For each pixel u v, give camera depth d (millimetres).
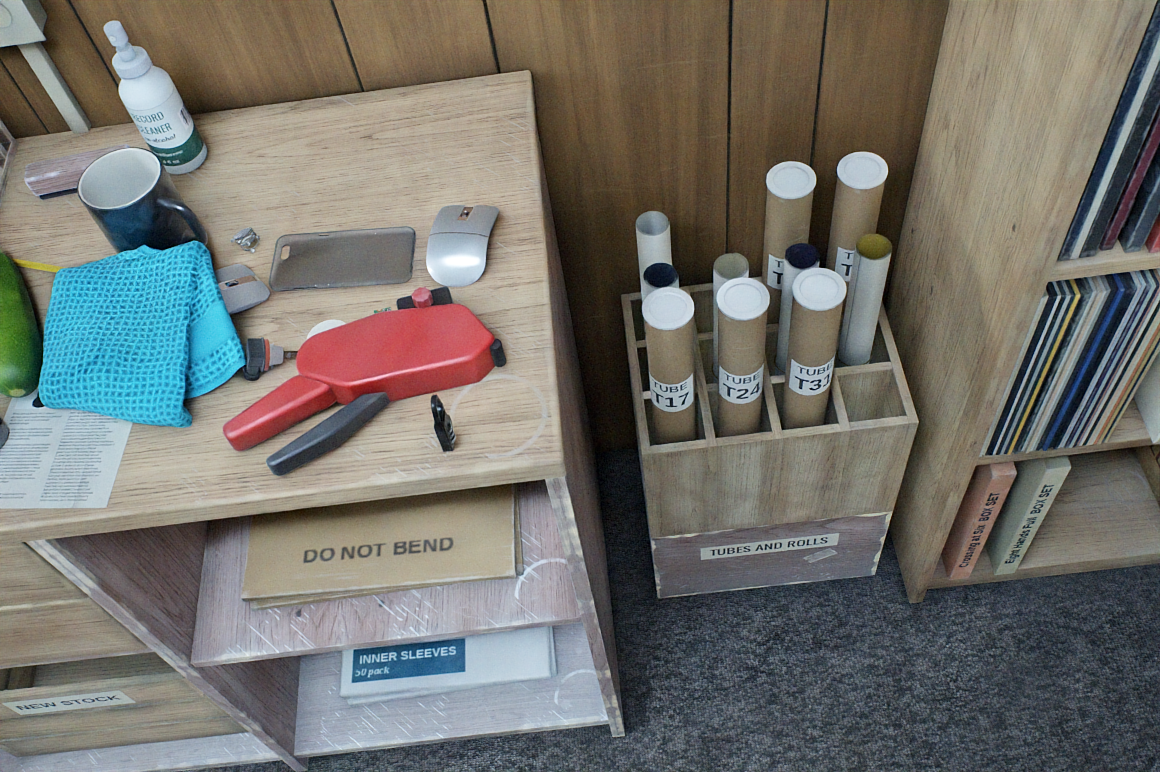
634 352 1473
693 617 1741
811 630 1709
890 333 1445
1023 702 1616
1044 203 1003
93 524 971
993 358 1190
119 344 1011
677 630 1732
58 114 1233
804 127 1330
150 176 1107
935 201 1326
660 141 1330
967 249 1231
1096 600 1687
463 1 1149
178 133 1148
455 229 1064
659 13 1179
